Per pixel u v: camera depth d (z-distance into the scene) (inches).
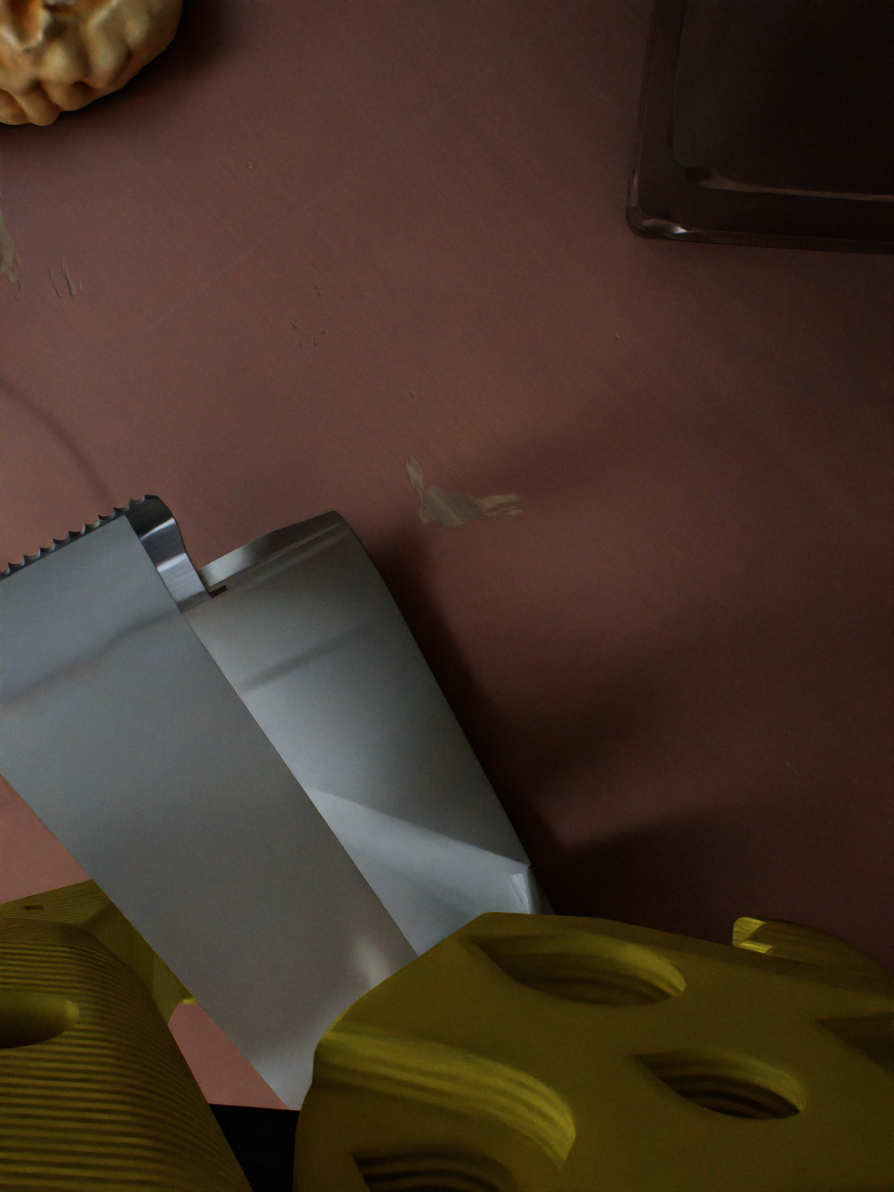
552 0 4.34
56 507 4.73
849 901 4.84
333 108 4.43
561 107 4.40
